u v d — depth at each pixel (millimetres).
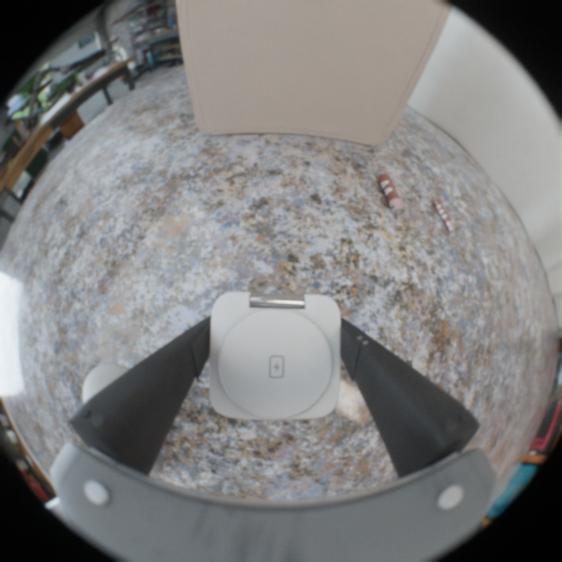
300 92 158
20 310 128
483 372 153
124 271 161
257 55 111
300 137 219
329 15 58
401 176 216
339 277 173
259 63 121
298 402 113
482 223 218
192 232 175
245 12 58
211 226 178
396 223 194
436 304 173
